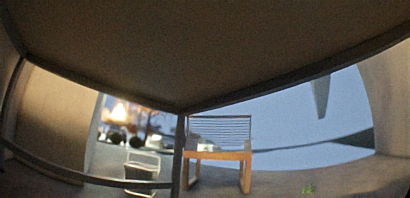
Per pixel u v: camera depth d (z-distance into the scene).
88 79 0.598
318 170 1.228
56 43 0.320
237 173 2.133
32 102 0.463
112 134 5.461
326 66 0.315
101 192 0.631
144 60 0.449
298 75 0.403
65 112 0.670
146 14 0.273
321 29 0.232
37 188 0.202
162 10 0.264
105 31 0.312
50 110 0.579
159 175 1.656
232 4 0.240
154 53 0.412
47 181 0.337
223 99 0.679
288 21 0.247
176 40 0.356
